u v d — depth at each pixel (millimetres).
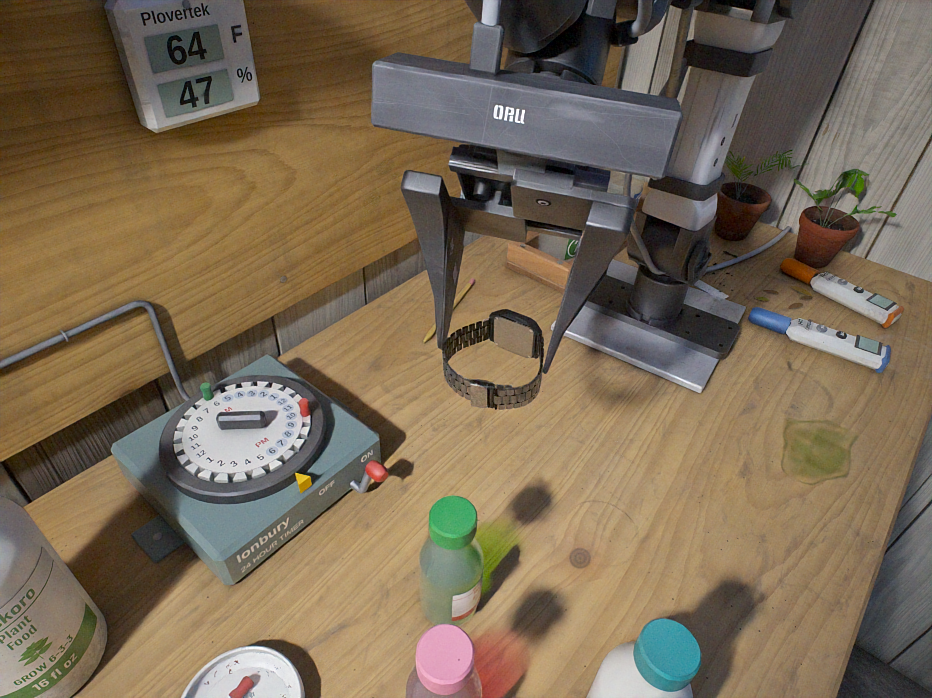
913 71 812
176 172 508
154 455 522
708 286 835
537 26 293
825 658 460
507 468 585
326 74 579
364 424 562
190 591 480
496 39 239
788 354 733
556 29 299
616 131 235
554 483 574
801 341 739
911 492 1097
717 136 576
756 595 497
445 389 663
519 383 675
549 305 788
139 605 469
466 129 248
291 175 600
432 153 749
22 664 370
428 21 648
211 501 486
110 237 490
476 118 245
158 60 437
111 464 569
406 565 504
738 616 483
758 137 976
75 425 561
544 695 433
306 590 484
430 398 652
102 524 521
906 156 862
